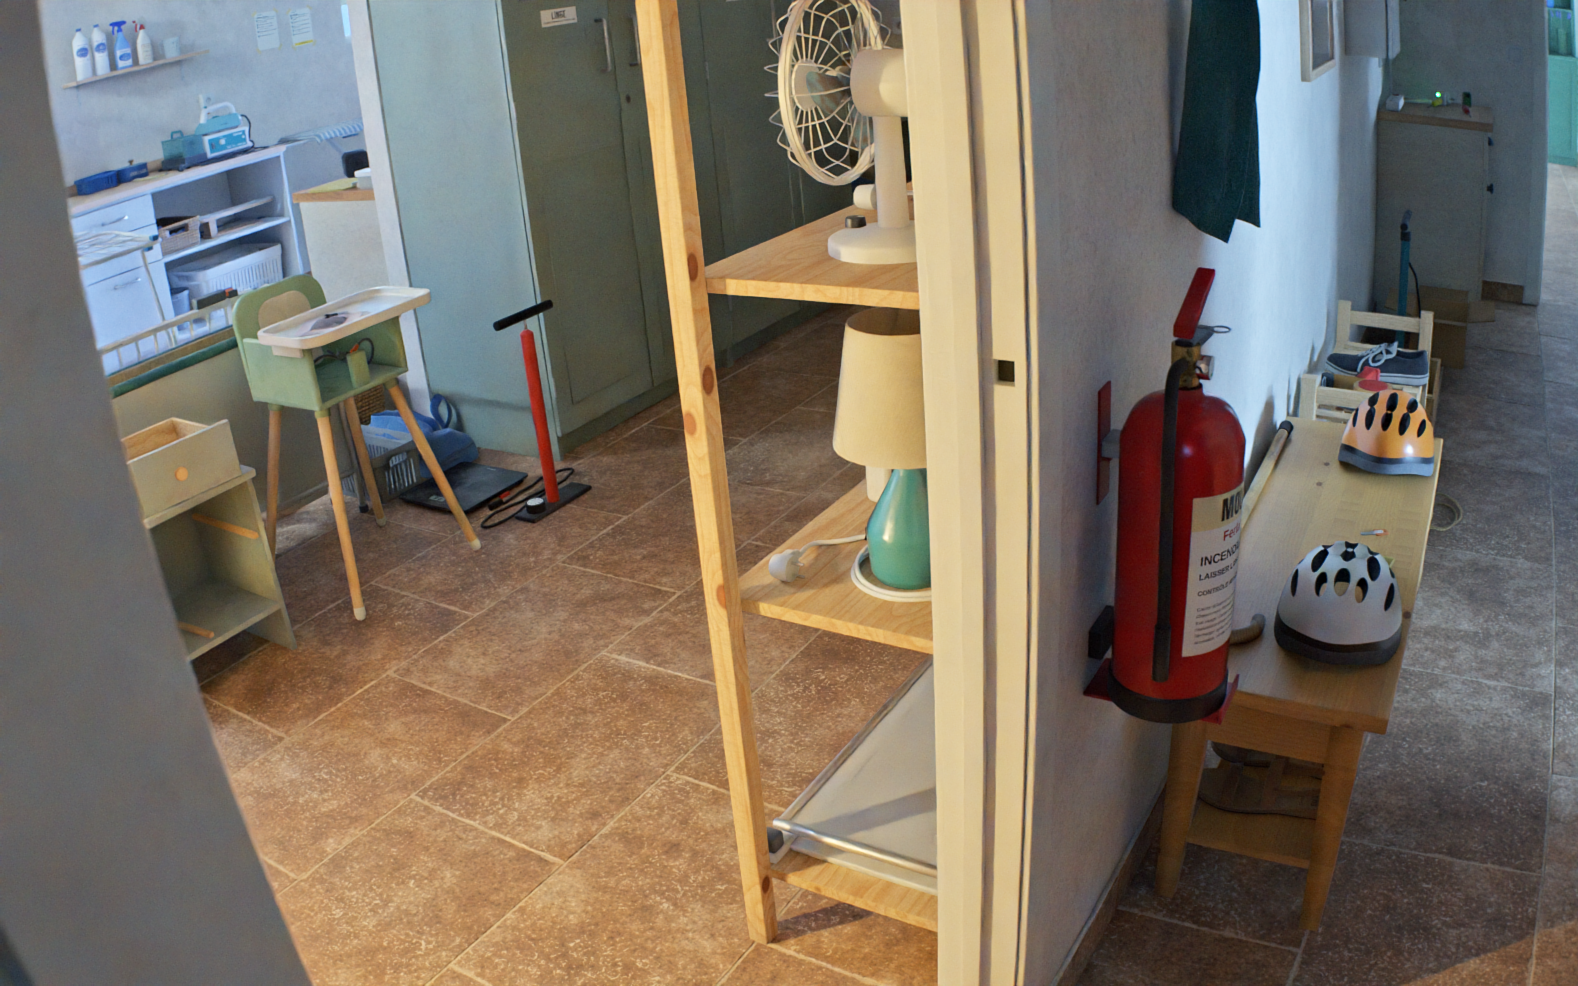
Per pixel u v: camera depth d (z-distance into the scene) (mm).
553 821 2226
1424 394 3044
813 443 3841
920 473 1614
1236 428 1291
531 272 3654
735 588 1649
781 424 4019
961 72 1058
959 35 1044
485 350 3893
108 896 325
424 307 3979
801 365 4565
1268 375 2367
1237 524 1328
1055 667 1331
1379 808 1976
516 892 2046
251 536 2776
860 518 1860
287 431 3428
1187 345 1283
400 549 3395
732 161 4399
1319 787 1858
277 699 2692
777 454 3785
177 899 354
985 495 1228
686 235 1445
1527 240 4545
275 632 2918
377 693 2691
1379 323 3055
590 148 3756
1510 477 3125
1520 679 2246
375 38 3644
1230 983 1671
